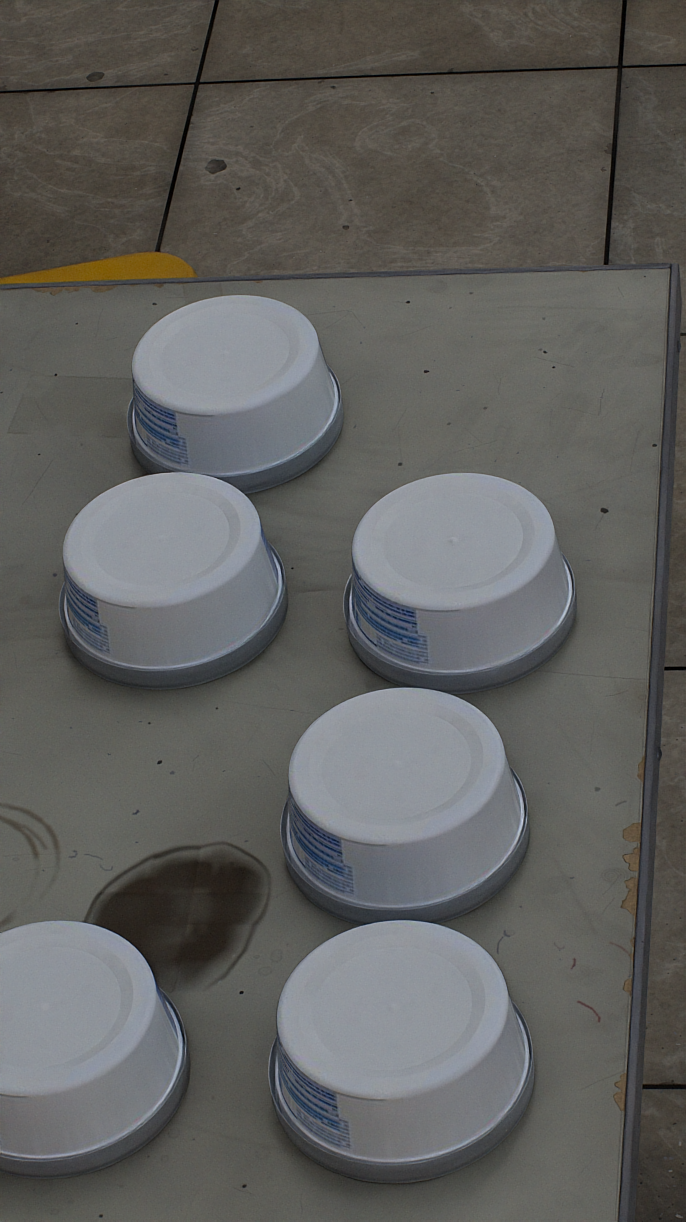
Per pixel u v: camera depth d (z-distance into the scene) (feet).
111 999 4.277
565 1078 4.288
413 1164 4.167
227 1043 4.397
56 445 5.337
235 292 5.572
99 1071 4.187
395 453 5.224
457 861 4.459
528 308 5.450
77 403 5.408
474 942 4.271
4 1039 4.249
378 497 5.154
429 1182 4.193
